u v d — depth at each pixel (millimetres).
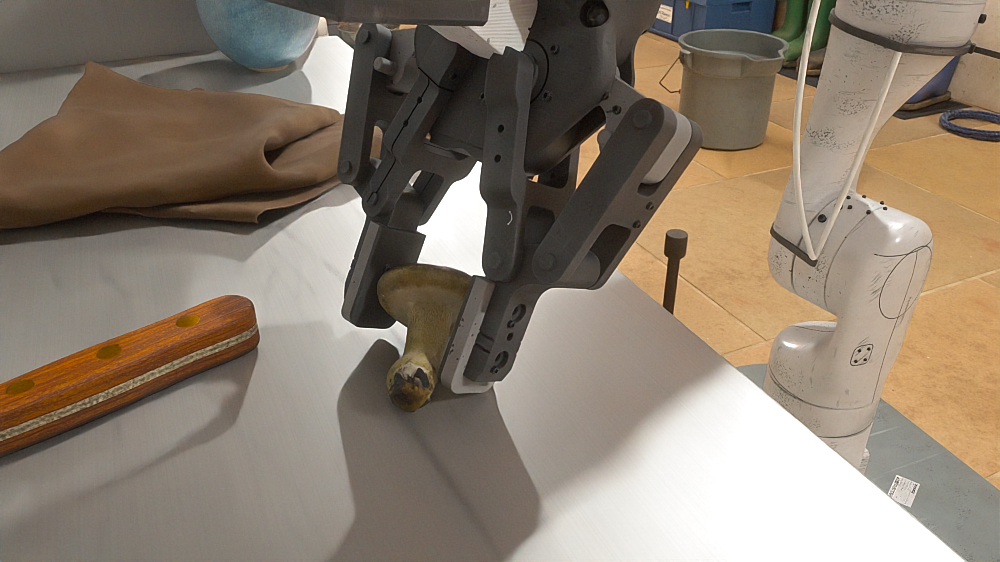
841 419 639
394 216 278
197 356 270
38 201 364
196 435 248
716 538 212
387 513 220
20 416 236
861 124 568
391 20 178
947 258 1847
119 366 252
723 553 208
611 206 218
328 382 271
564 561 206
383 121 291
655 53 3456
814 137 581
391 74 286
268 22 560
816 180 598
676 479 231
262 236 366
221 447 244
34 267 342
